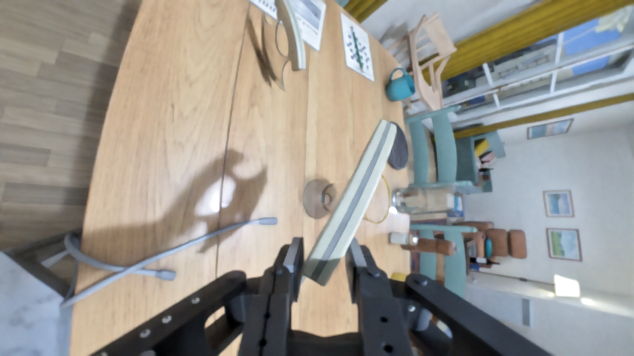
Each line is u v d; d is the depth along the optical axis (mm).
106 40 737
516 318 2480
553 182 3047
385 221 605
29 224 556
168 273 242
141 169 245
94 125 698
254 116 363
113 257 215
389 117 701
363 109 597
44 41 610
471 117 2609
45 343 265
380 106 668
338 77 538
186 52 295
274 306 57
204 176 298
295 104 429
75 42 670
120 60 767
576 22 935
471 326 51
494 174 3792
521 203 3380
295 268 91
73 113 658
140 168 245
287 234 381
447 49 1148
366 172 119
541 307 2346
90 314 194
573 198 2822
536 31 1017
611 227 2448
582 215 2714
